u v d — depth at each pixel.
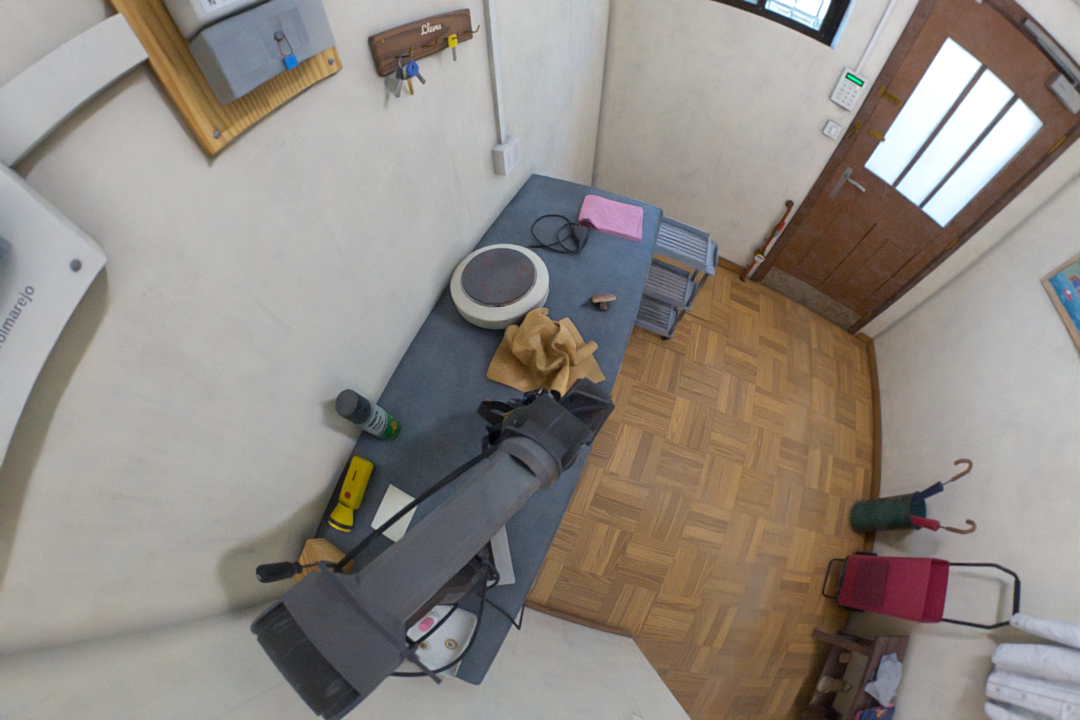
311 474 0.473
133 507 0.145
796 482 1.312
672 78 1.051
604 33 0.930
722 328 1.727
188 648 0.151
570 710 0.428
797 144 1.001
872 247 1.139
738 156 1.246
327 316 0.425
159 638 0.128
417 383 0.650
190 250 0.184
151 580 0.150
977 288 0.669
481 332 0.698
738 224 1.605
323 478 0.509
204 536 0.243
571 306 0.723
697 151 1.346
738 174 1.335
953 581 0.431
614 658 0.767
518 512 0.541
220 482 0.275
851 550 1.078
